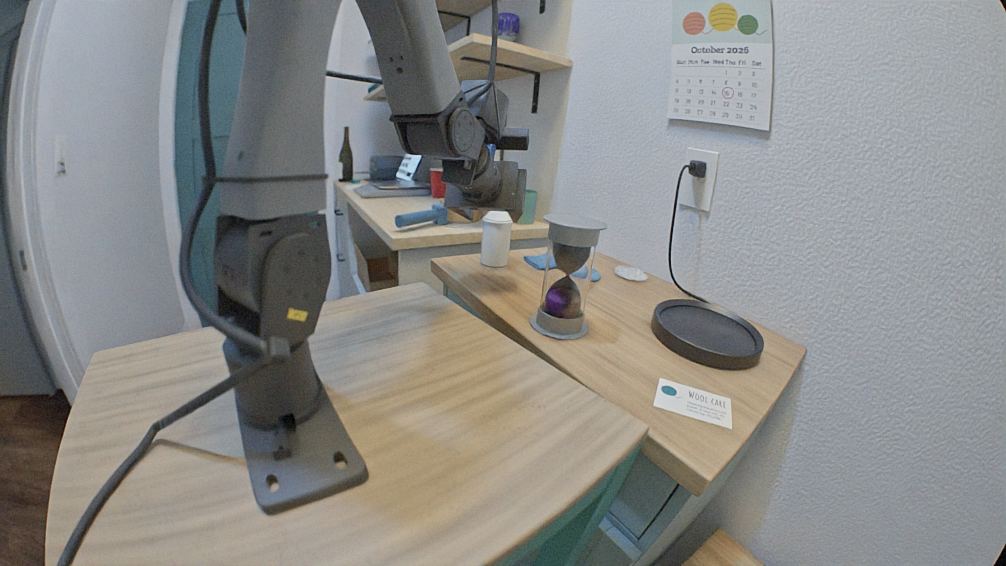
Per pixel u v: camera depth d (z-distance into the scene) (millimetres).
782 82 390
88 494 90
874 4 177
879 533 217
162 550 93
